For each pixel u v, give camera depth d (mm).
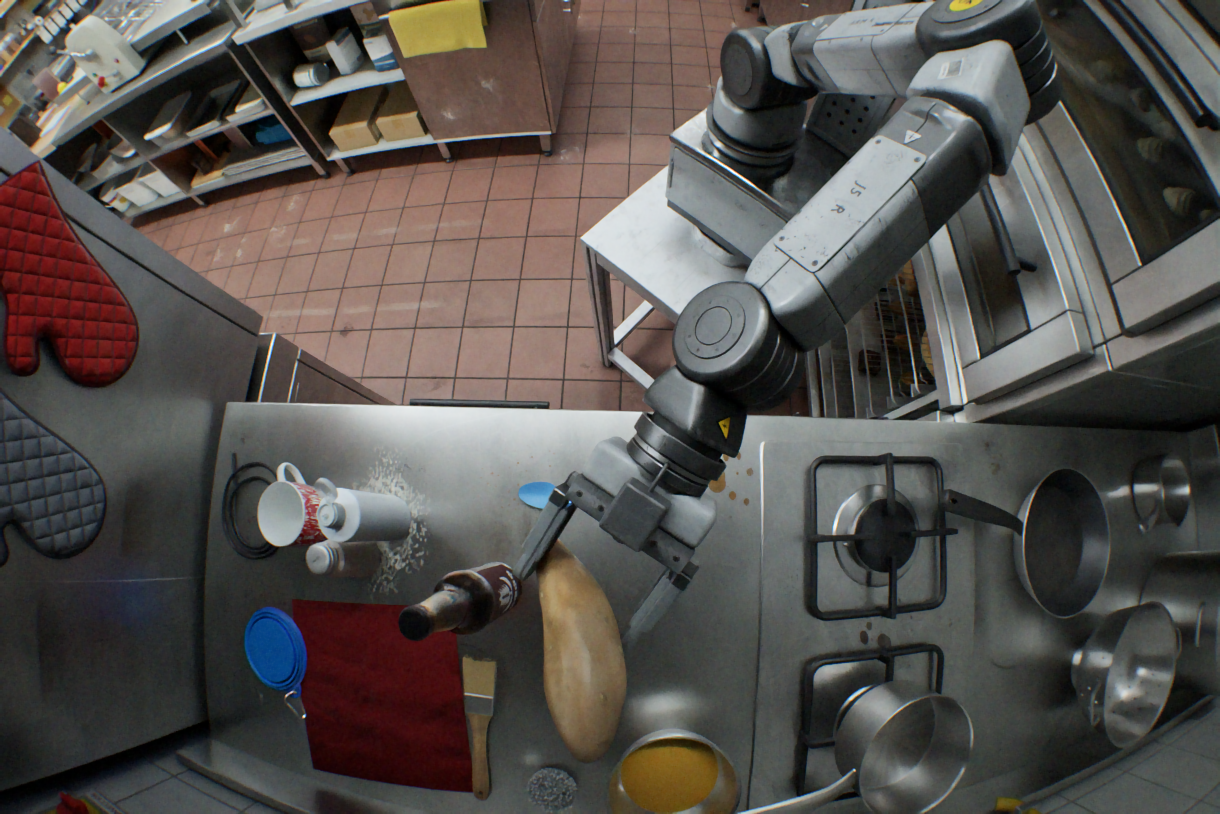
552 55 1406
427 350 1577
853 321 1205
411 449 583
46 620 252
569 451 583
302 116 1387
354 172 1795
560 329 1595
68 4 1095
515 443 585
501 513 564
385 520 492
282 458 578
